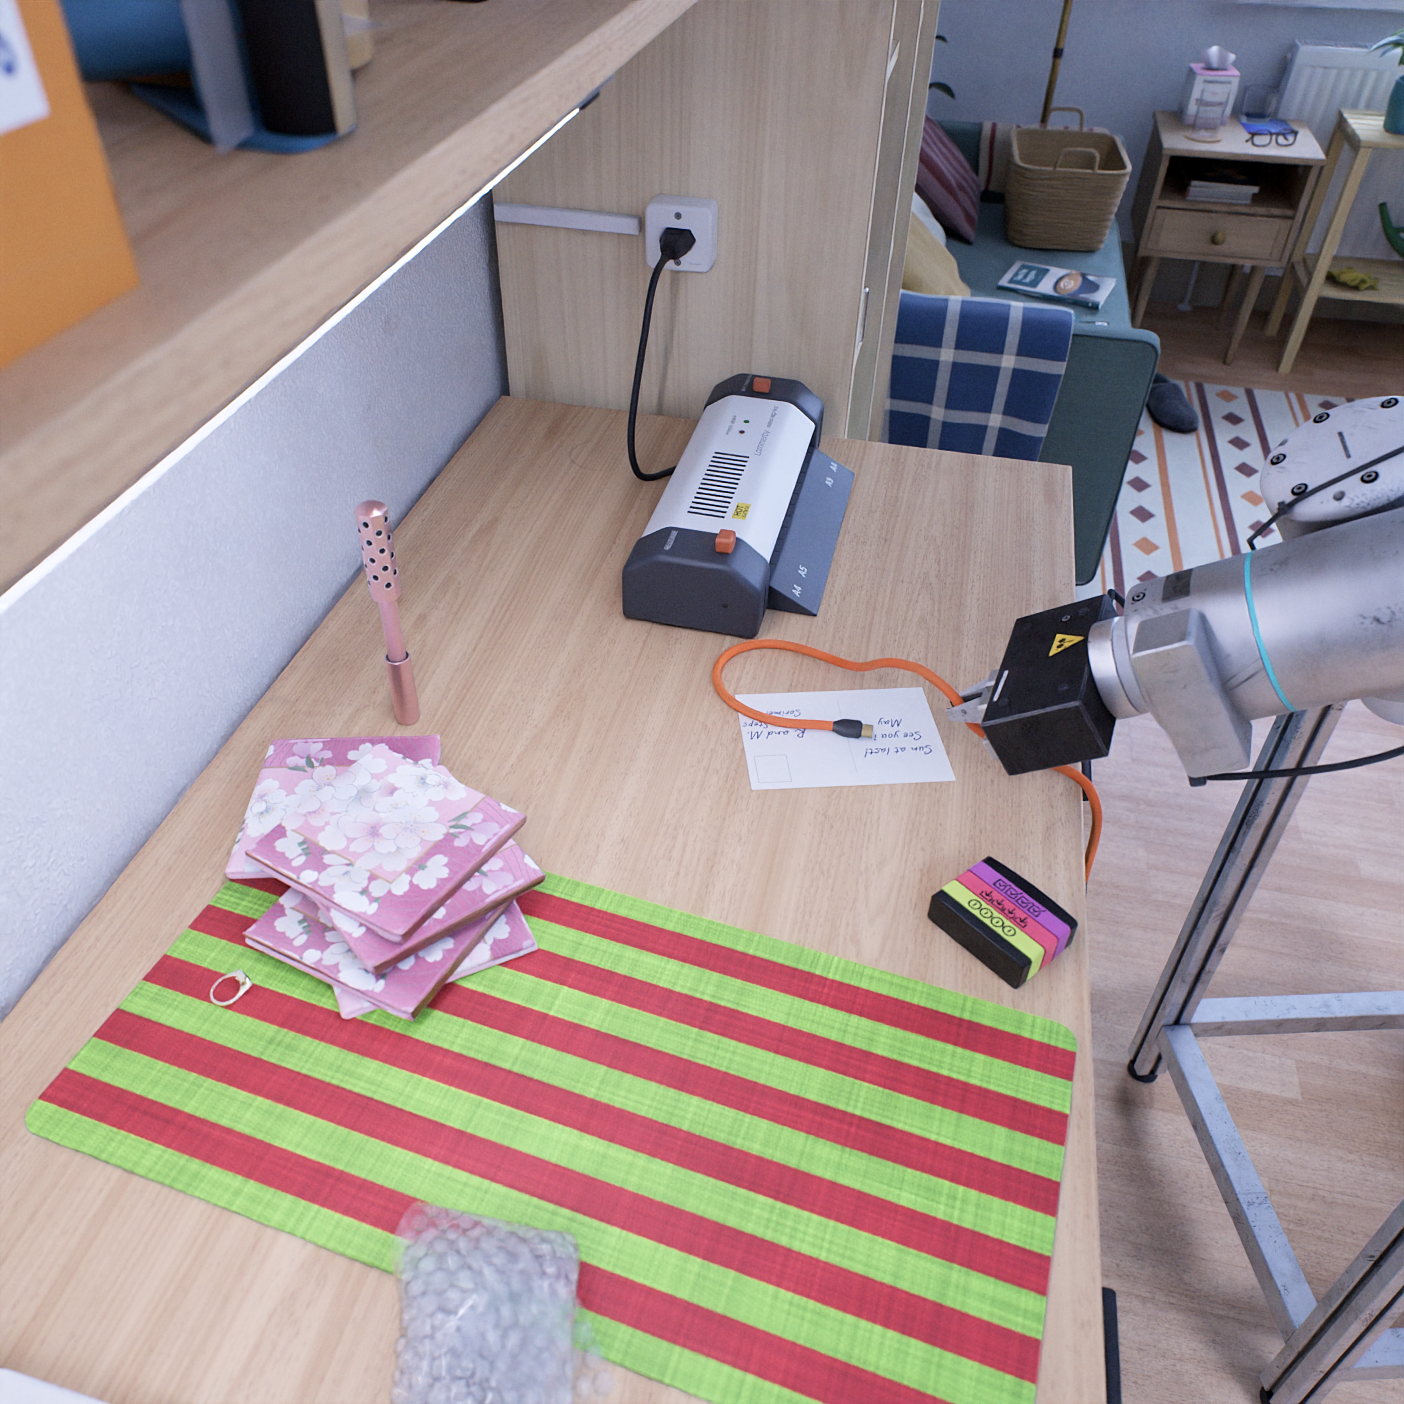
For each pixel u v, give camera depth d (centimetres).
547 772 85.1
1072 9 338.4
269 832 73.2
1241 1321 140.5
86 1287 57.3
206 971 71.1
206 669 86.0
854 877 78.1
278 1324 56.2
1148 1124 159.5
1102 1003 174.2
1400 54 318.2
